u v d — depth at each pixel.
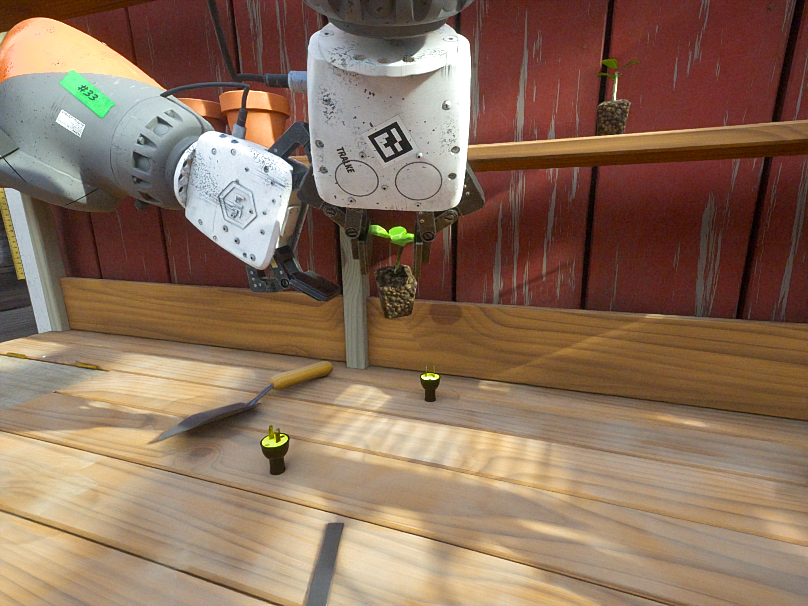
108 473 0.515
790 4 0.555
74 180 0.395
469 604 0.338
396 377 0.782
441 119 0.239
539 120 0.680
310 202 0.311
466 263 0.772
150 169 0.375
